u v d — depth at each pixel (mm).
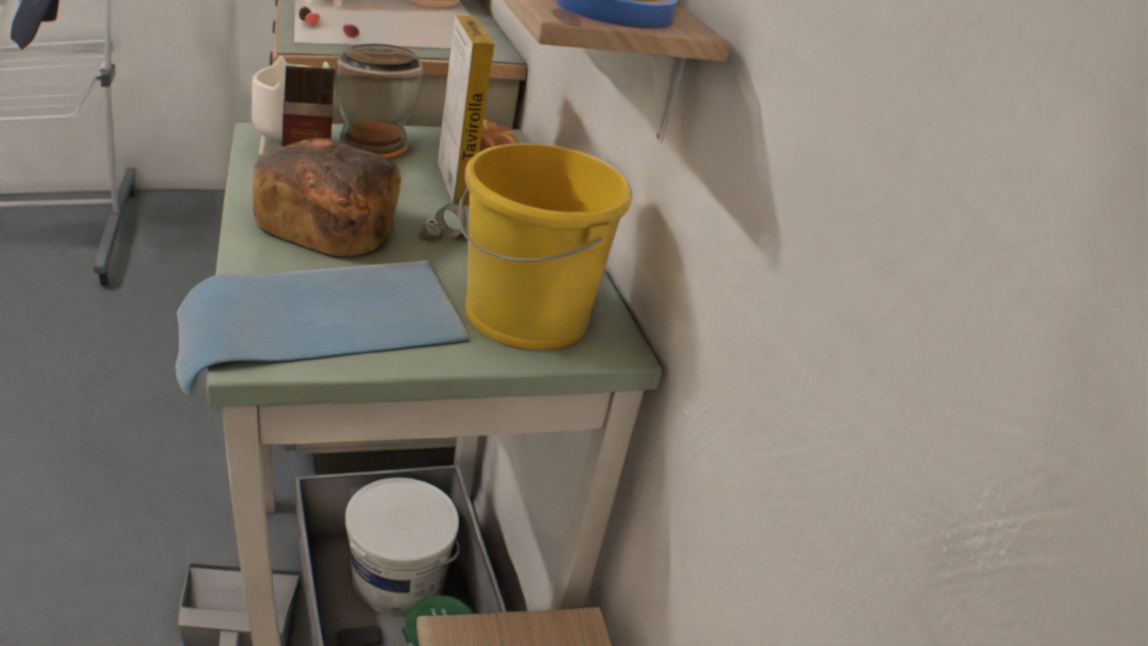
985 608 466
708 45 678
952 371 489
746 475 762
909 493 539
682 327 873
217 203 2594
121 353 1924
